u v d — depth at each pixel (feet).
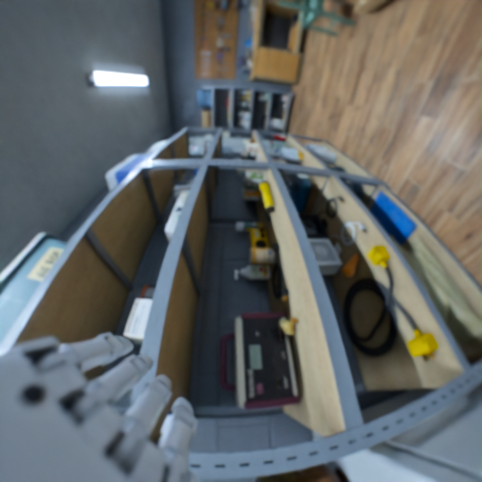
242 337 1.612
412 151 2.472
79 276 1.474
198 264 2.798
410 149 2.510
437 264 1.834
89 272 1.644
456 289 1.505
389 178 3.193
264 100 9.844
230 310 2.588
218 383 1.810
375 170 3.620
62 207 3.334
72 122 3.135
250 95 8.796
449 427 0.507
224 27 6.328
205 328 2.342
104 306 1.867
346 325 2.392
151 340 0.910
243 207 4.552
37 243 1.477
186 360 1.731
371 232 2.071
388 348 1.490
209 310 2.554
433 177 2.114
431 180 2.162
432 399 0.623
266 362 1.431
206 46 7.055
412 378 1.115
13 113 1.691
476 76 1.111
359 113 3.840
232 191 5.106
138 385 0.706
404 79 2.214
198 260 2.799
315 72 5.853
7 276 1.060
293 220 1.887
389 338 1.512
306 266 1.445
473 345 1.209
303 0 2.924
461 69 1.248
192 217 2.294
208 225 3.903
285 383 1.282
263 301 2.742
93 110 3.761
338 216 2.907
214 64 7.906
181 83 8.612
